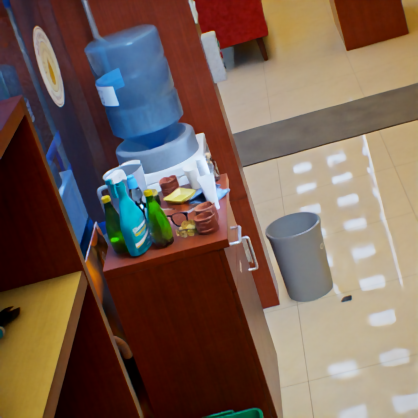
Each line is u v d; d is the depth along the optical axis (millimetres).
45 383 1430
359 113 6468
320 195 5519
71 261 1736
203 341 3388
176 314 3351
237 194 4370
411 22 7980
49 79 3712
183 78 4181
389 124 6151
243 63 8289
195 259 3277
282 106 7039
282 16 9328
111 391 1830
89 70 4169
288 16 9264
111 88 3712
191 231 3336
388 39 7744
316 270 4477
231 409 3486
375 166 5659
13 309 1648
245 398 3469
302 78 7481
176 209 3586
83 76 4178
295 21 9030
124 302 3334
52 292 1695
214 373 3433
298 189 5676
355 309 4355
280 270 4542
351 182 5557
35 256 1732
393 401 3705
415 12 8201
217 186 3598
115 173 3253
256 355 3410
